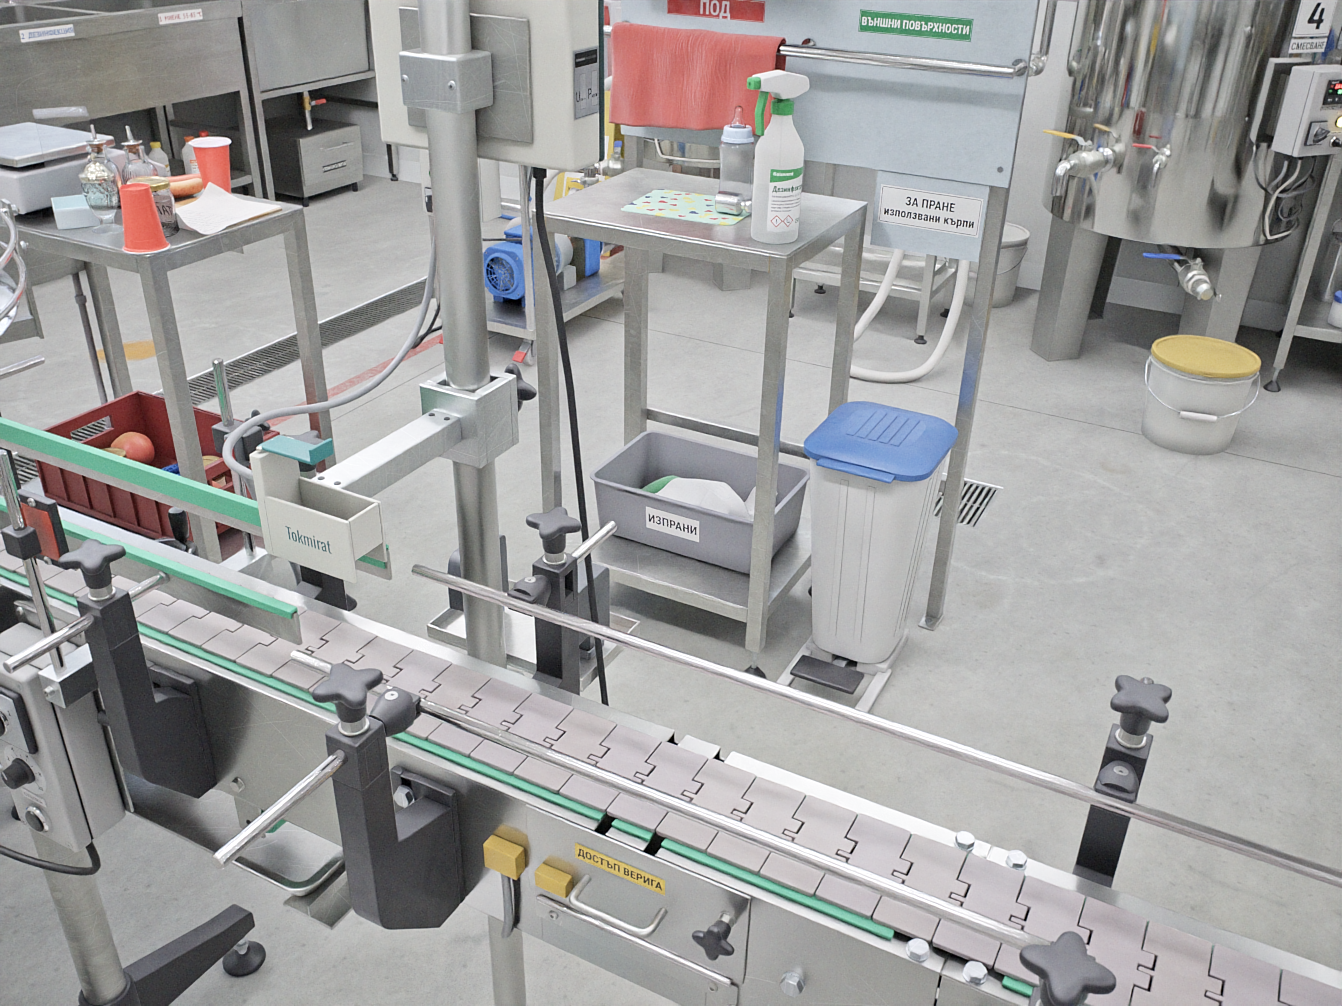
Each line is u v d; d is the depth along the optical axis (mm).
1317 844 1962
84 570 833
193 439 2003
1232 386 3135
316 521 853
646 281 2466
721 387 3570
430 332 3895
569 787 820
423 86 885
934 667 2366
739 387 3574
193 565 1070
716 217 2059
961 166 2076
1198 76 3211
